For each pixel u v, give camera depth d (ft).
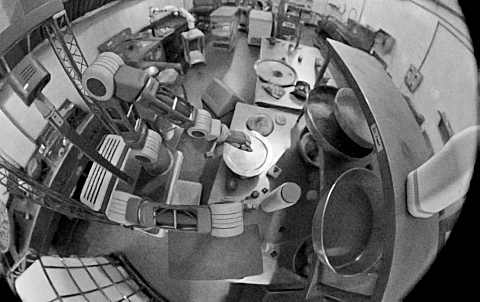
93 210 1.625
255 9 13.303
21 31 0.530
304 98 4.367
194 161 6.272
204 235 2.009
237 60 11.452
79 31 5.035
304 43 14.132
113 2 5.804
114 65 1.045
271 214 2.463
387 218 0.420
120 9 7.037
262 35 11.943
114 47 7.119
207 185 5.556
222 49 12.414
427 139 2.041
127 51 7.137
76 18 4.207
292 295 1.127
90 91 1.000
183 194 4.802
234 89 9.185
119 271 2.374
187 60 10.907
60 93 4.868
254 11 12.596
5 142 1.885
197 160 6.299
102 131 5.292
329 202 1.466
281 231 2.167
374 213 1.070
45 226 2.028
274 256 1.838
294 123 3.916
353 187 1.502
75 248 2.997
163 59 9.136
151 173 2.182
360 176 1.424
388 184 0.574
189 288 2.778
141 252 3.637
